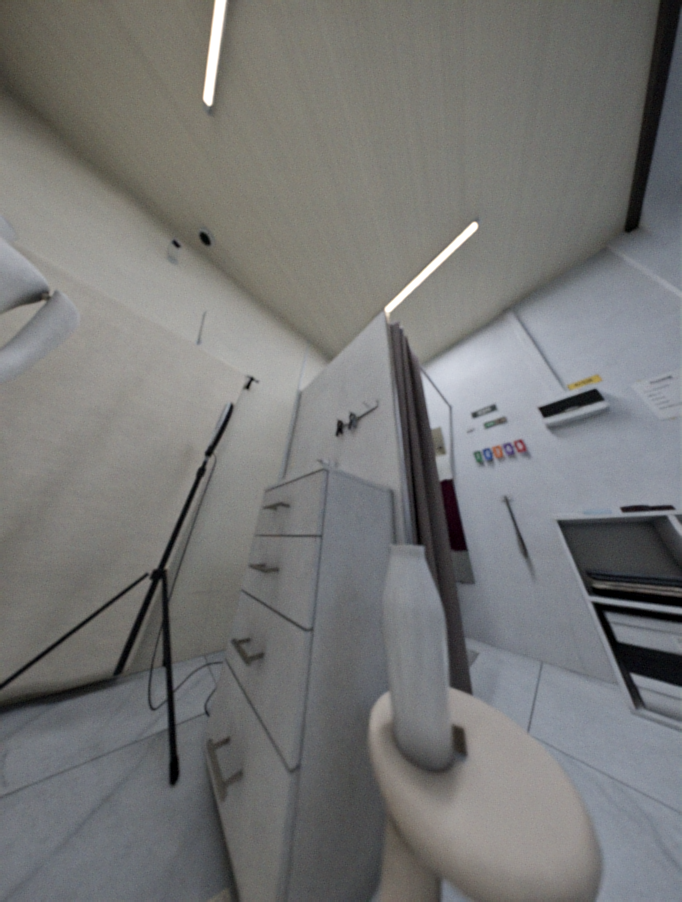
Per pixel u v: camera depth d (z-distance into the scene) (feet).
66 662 2.279
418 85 3.432
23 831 1.230
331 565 1.522
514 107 3.548
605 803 1.533
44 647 2.251
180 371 4.077
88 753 1.711
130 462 3.167
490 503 5.102
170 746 1.636
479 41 3.086
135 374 3.555
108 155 4.259
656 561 3.124
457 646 2.219
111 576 2.691
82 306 3.310
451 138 3.872
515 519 4.626
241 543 4.178
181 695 2.424
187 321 4.778
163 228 5.055
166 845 1.220
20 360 1.892
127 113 3.809
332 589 1.465
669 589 2.596
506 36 3.040
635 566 3.249
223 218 5.049
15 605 2.150
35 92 3.645
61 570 2.440
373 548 1.920
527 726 2.231
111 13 3.041
